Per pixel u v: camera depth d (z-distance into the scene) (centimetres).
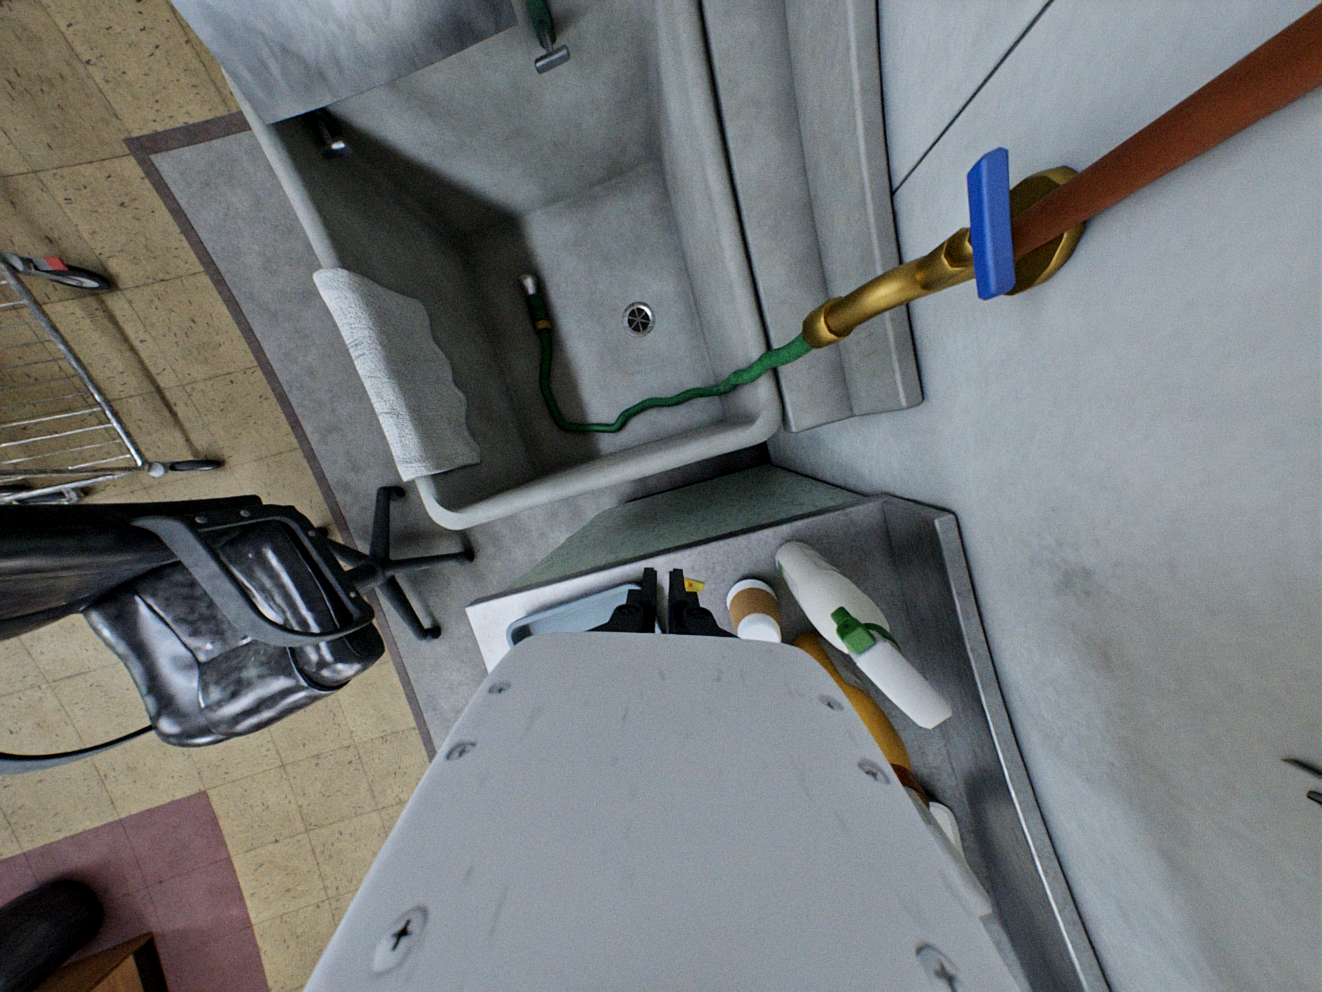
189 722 108.4
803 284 48.6
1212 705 24.9
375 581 145.8
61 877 190.1
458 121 61.4
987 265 21.0
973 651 40.8
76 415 158.9
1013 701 40.6
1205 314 20.0
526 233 81.9
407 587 159.5
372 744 172.2
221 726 107.5
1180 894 32.4
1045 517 29.9
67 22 138.5
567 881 5.7
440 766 7.8
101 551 80.4
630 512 110.7
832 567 41.9
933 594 43.8
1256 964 30.0
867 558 51.2
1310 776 22.4
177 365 152.8
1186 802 28.8
